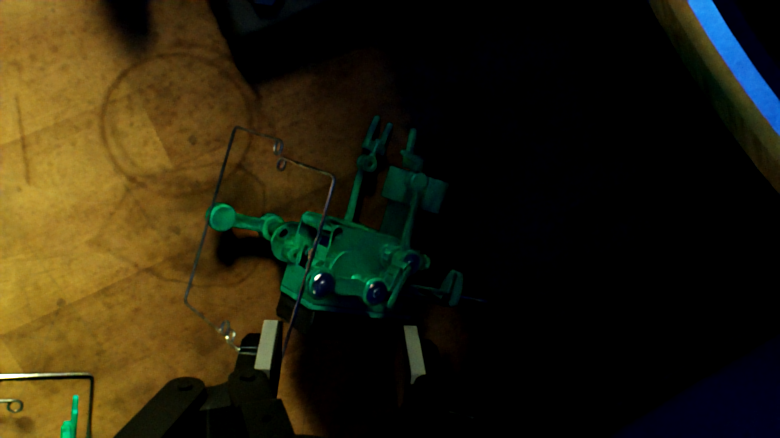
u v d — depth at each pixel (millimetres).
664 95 479
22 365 383
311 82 395
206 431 233
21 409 376
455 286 398
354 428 465
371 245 370
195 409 227
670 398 464
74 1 346
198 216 393
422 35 410
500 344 488
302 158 405
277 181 404
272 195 405
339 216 422
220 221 377
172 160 381
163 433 210
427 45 413
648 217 503
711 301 498
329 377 449
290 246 374
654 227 507
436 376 246
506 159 451
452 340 474
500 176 453
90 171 368
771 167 296
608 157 477
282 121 395
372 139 416
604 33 451
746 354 476
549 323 498
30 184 360
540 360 501
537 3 430
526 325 491
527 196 464
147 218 384
